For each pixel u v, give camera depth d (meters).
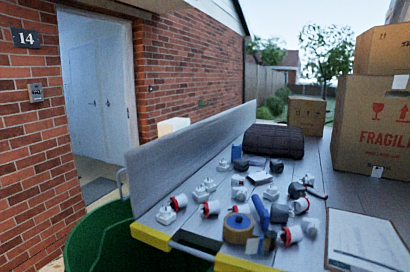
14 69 1.115
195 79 3.251
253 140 1.293
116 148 3.338
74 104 3.603
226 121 1.413
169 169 0.871
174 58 2.682
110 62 2.911
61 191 1.522
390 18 1.460
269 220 0.612
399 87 0.780
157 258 1.166
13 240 1.207
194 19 2.978
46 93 1.326
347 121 0.933
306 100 1.604
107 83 3.045
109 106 3.150
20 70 1.145
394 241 0.522
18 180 1.214
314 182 0.920
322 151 1.318
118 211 1.016
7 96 1.104
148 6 1.972
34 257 1.335
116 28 2.692
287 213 0.646
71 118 3.762
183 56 2.863
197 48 3.179
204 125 1.116
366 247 0.508
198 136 1.070
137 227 0.665
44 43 1.246
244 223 0.592
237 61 4.989
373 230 0.568
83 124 3.616
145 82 2.268
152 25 2.205
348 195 0.785
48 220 1.426
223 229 0.602
